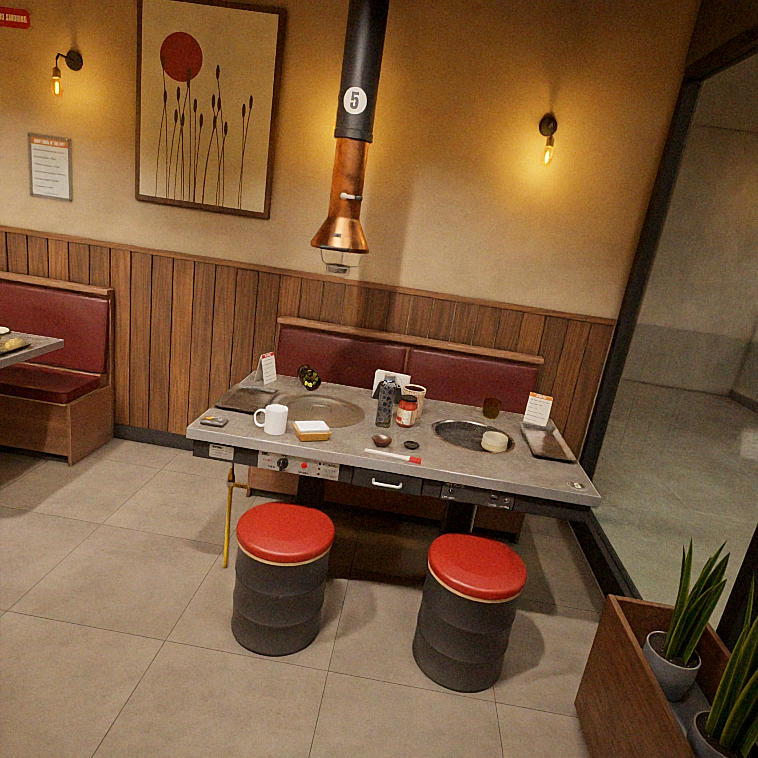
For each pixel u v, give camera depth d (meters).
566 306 2.972
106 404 3.268
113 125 2.920
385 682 1.912
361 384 3.085
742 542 3.277
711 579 1.558
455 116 2.762
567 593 2.551
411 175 2.858
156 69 2.796
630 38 2.603
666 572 2.843
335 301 3.062
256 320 3.132
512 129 2.756
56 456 3.035
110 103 2.890
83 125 2.933
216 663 1.887
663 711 1.345
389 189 2.886
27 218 3.100
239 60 2.751
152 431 3.381
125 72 2.842
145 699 1.717
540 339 3.033
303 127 2.839
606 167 2.766
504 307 2.984
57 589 2.114
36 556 2.276
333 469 1.963
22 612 1.981
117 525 2.559
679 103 2.621
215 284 3.109
